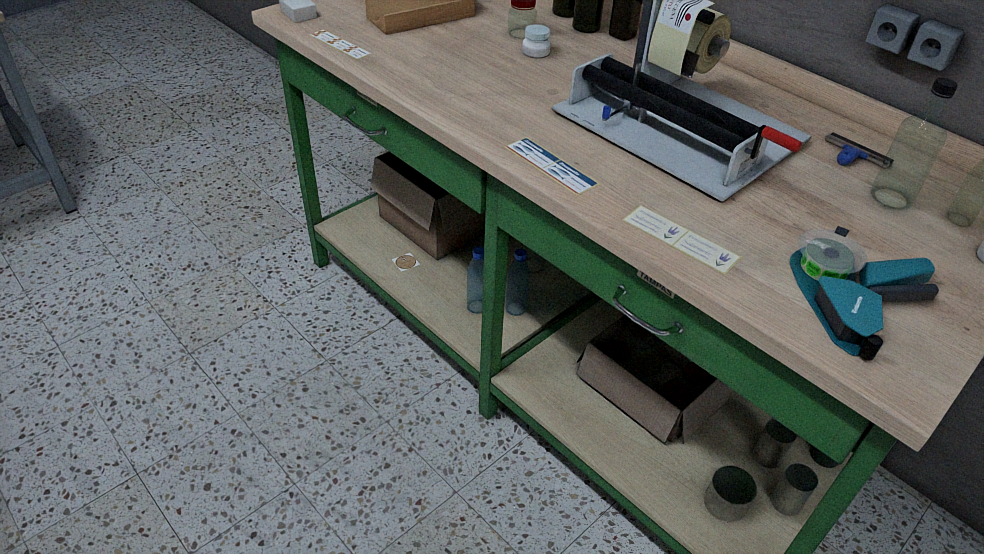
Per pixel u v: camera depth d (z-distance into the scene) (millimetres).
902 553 1758
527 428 2006
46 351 2135
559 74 1651
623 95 1420
